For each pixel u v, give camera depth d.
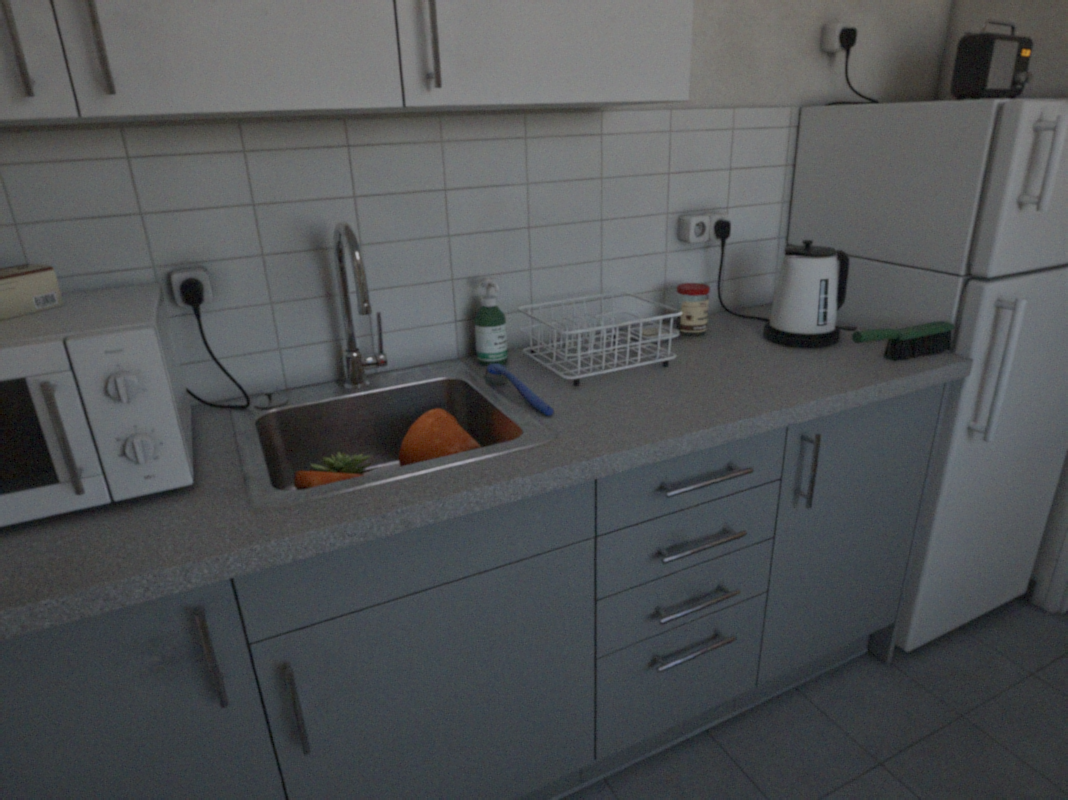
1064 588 2.030
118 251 1.271
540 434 1.223
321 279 1.450
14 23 0.828
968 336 1.548
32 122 1.008
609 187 1.678
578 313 1.757
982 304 1.507
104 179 1.225
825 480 1.494
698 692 1.546
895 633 1.856
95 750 0.962
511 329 1.688
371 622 1.096
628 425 1.252
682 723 1.669
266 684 1.049
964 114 1.459
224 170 1.304
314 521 0.980
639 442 1.185
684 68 1.294
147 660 0.953
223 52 0.967
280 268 1.407
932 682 1.830
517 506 1.148
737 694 1.617
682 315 1.739
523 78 1.166
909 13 1.921
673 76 1.289
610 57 1.222
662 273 1.831
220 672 0.966
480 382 1.481
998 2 1.863
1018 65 1.721
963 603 1.924
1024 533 1.950
